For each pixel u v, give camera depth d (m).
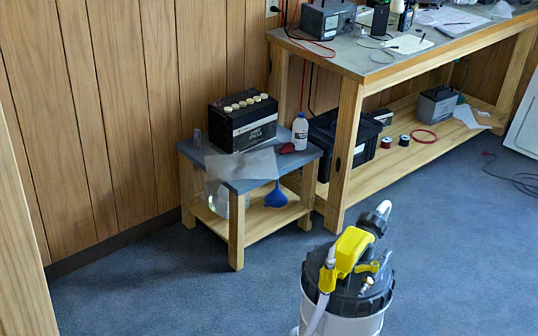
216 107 2.363
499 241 2.717
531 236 2.759
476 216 2.871
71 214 2.292
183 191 2.594
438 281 2.475
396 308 2.335
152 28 2.145
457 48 2.653
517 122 3.369
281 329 2.219
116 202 2.421
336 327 1.617
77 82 2.039
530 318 2.325
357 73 2.205
